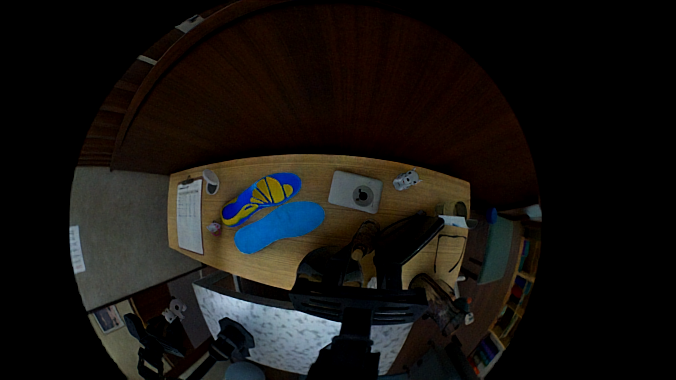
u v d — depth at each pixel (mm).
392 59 71
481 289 602
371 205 315
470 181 320
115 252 323
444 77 50
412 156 343
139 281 494
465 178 321
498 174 143
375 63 89
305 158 374
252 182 415
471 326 599
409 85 104
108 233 272
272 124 291
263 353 504
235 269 457
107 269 227
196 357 823
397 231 336
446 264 300
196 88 121
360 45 65
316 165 370
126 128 92
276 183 389
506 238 238
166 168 551
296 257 403
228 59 84
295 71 128
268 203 397
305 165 376
